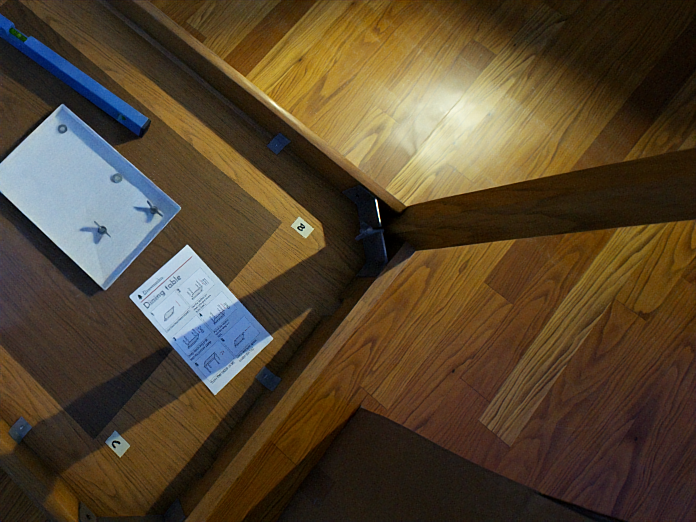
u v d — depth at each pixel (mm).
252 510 747
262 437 690
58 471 744
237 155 867
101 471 743
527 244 845
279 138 860
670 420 776
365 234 795
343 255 821
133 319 799
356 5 966
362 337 809
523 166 880
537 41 941
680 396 785
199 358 782
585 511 437
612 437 770
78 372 779
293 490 754
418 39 945
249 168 861
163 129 881
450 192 869
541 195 527
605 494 752
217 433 755
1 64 916
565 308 818
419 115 906
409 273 834
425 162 883
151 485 738
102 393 771
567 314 816
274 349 785
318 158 819
